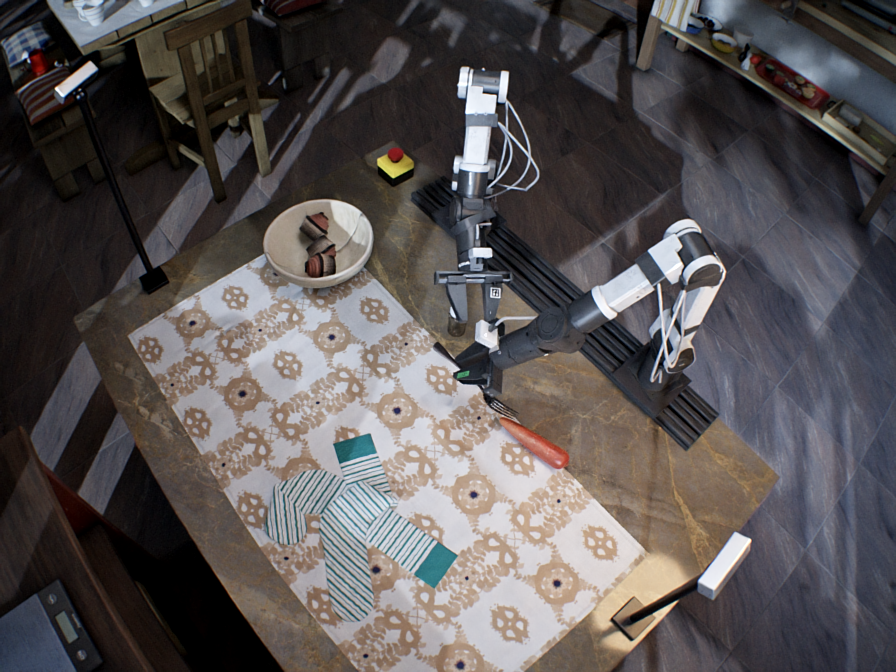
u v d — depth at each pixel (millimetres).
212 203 2598
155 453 1189
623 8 3813
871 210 2628
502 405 1188
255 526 1117
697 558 1099
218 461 1188
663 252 948
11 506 913
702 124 3069
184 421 1234
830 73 2869
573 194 2691
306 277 1440
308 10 2742
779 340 2280
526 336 1065
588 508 1159
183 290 1428
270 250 1415
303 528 1118
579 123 2994
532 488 1182
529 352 1068
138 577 1583
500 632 1021
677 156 2892
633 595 1060
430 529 1130
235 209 2579
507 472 1200
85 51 2040
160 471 1168
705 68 3426
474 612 1042
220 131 2886
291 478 1174
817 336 2298
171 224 2524
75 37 2073
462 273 1214
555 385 1315
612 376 1292
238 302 1411
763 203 2738
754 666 1574
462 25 3527
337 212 1499
